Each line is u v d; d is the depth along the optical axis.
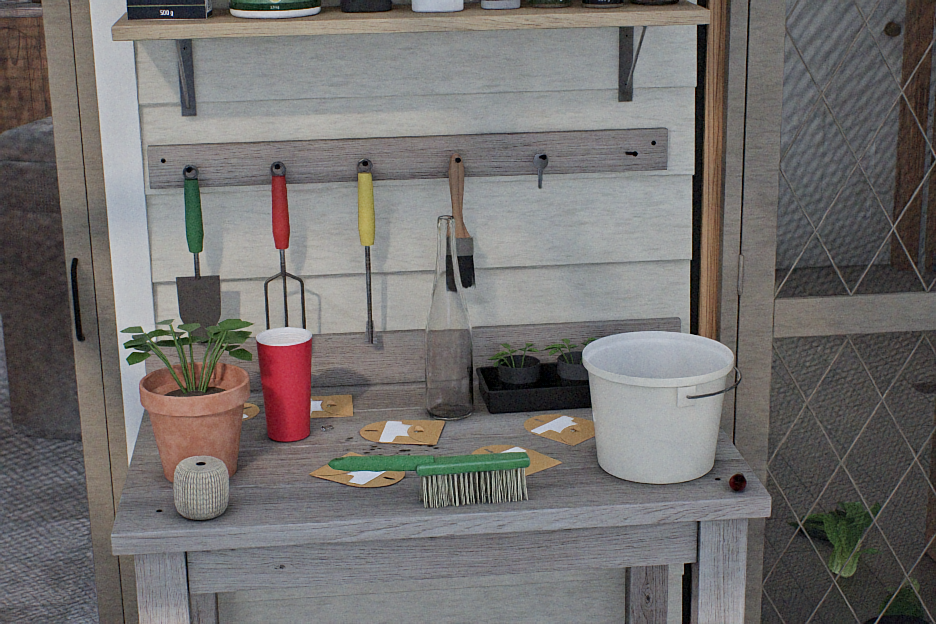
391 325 2.704
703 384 2.222
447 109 2.612
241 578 2.211
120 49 2.513
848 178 2.686
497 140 2.604
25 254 4.699
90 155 2.613
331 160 2.584
